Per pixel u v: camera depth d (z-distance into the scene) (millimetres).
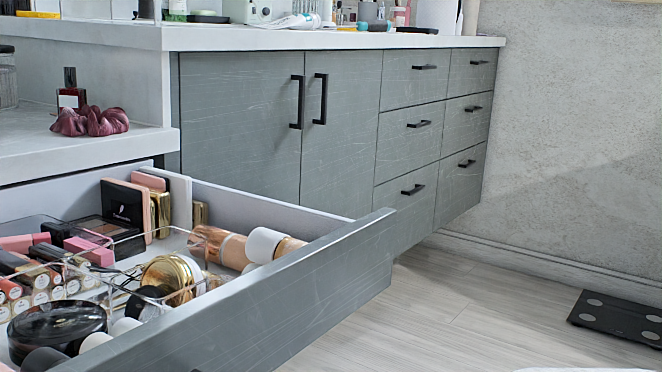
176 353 424
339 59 1299
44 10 1269
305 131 1241
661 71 1954
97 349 381
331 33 1217
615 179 2099
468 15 2030
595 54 2053
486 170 2356
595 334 1893
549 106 2173
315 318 586
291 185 1235
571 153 2163
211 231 733
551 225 2257
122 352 381
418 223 1877
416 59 1631
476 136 2198
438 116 1846
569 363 1718
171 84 908
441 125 1882
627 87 2019
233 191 808
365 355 1703
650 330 1890
